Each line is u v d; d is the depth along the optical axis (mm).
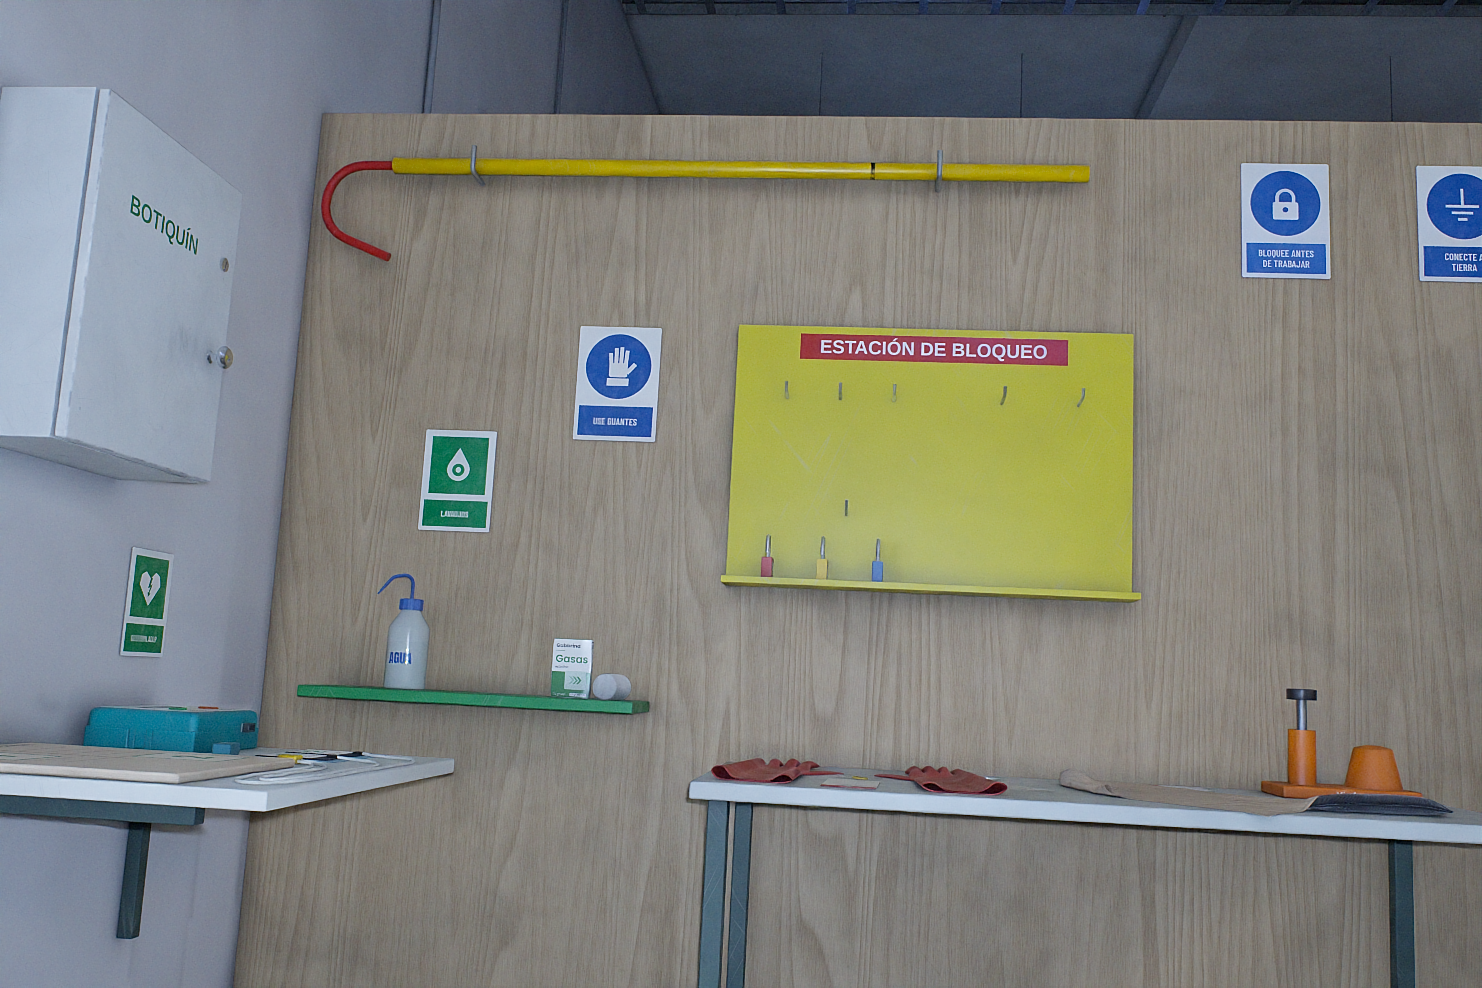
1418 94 5917
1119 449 2342
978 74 5951
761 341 2433
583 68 4835
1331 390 2338
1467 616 2258
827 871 2292
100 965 1938
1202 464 2339
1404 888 2132
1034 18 5431
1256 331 2366
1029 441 2359
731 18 5559
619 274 2493
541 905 2328
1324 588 2287
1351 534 2297
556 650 2289
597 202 2519
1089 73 5886
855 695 2333
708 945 1812
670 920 2303
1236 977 2204
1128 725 2283
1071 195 2435
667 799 2336
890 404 2393
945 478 2363
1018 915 2252
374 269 2540
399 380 2501
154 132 1737
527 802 2357
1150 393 2366
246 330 2322
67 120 1632
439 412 2484
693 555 2398
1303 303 2366
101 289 1631
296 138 2491
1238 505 2322
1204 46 5314
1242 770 2254
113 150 1645
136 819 1436
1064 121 2458
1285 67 5734
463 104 3473
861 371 2407
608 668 2381
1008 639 2324
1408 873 2134
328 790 1550
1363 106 6064
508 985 2312
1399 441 2313
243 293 2306
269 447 2428
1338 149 2402
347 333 2525
